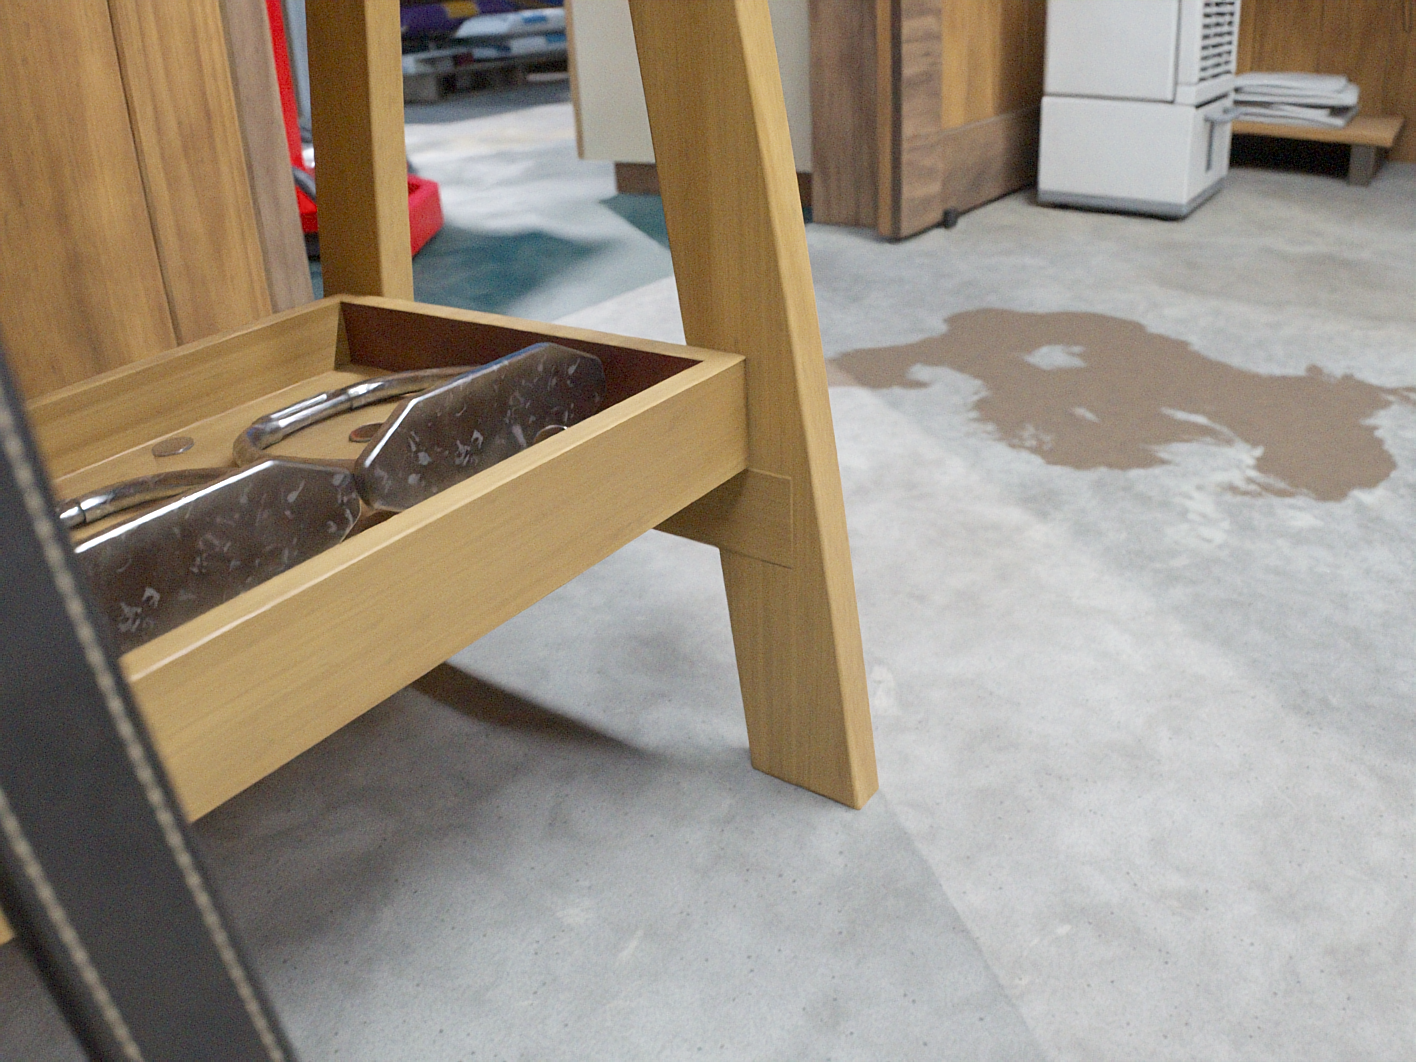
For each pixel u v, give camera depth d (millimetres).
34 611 121
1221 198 1765
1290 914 421
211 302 775
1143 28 1498
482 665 641
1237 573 671
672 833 504
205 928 140
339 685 312
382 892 479
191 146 731
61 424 469
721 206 424
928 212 1558
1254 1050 366
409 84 4318
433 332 540
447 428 407
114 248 705
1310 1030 369
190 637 272
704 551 749
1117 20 1516
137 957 132
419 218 1616
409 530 321
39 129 643
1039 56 1841
